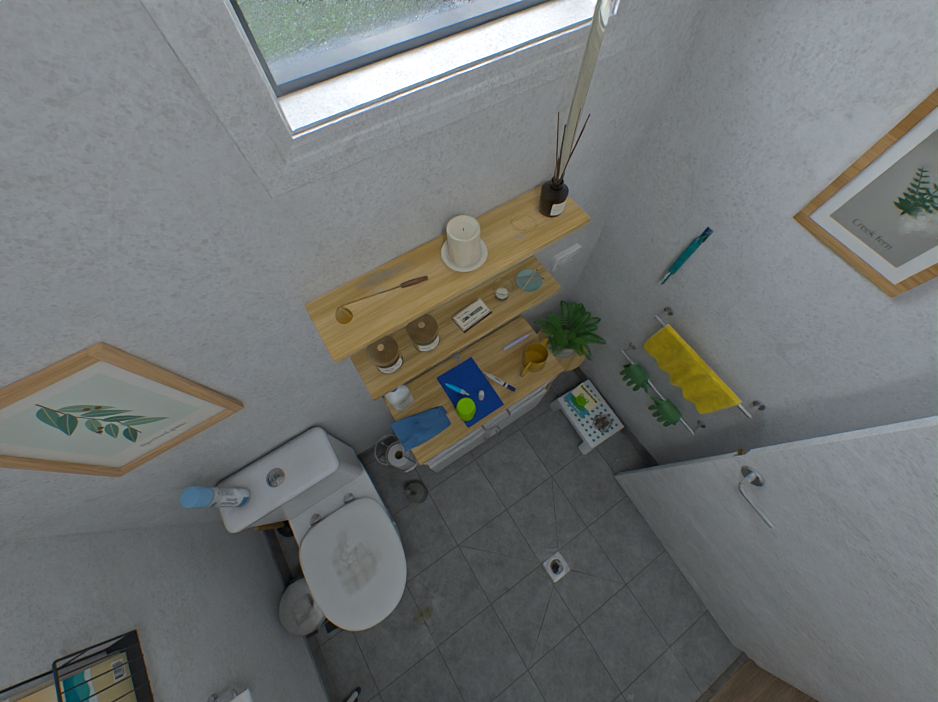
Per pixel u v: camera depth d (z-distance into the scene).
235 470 1.214
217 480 1.197
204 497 0.973
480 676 1.626
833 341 0.859
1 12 0.284
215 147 0.445
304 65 0.514
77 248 0.446
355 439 1.682
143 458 0.830
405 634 1.684
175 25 0.333
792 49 0.661
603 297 1.573
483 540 1.844
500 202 0.867
